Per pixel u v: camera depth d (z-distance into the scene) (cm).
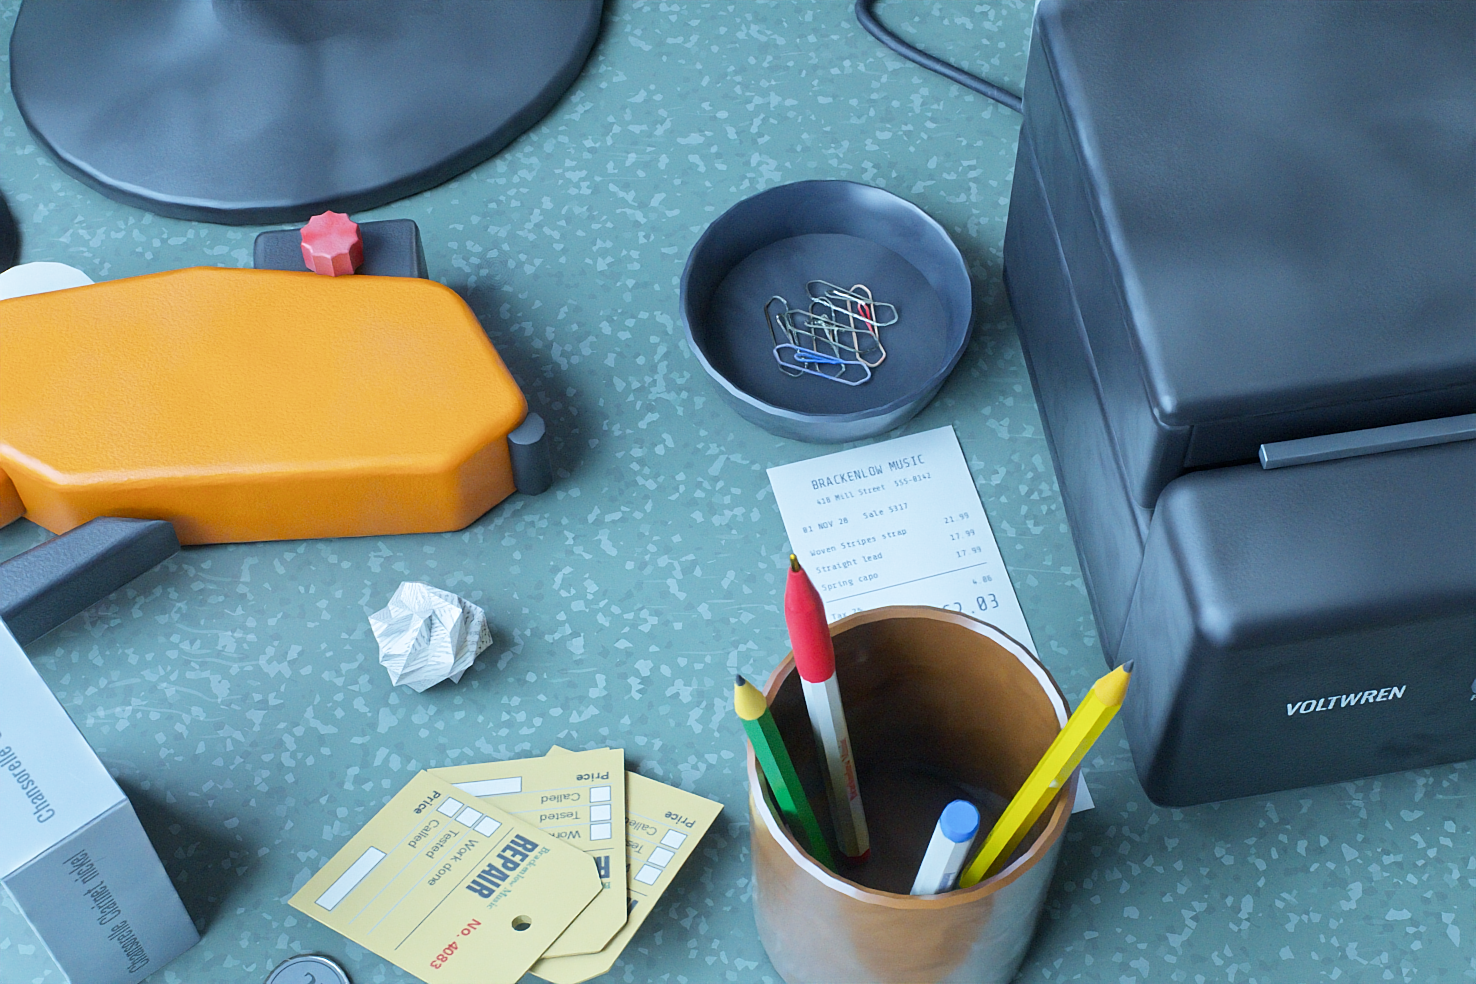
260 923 68.4
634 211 80.8
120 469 71.0
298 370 72.7
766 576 74.0
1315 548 61.3
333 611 73.3
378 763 70.9
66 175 81.4
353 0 82.6
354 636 72.9
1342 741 66.9
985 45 84.4
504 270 79.6
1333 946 68.2
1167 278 63.0
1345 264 63.2
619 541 74.6
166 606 73.4
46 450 71.3
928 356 77.5
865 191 78.5
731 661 72.6
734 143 82.2
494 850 68.1
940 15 85.1
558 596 73.6
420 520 73.6
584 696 72.0
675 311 78.8
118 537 70.9
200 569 74.0
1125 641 68.4
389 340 73.2
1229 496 62.1
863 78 83.6
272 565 74.1
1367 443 62.5
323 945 68.1
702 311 77.8
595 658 72.6
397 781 70.6
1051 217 70.5
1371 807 70.3
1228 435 62.5
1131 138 65.2
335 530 73.8
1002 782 67.6
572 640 72.9
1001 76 83.7
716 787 70.6
